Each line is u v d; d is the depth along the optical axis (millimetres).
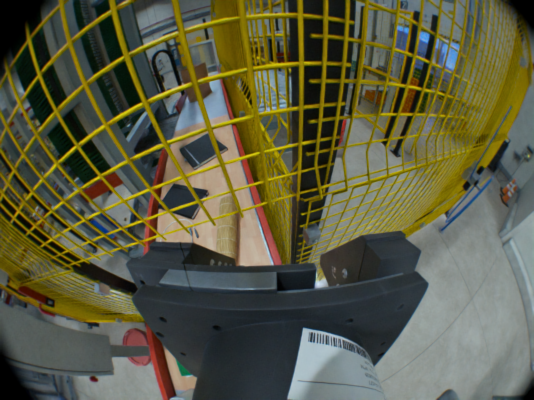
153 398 672
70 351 141
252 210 649
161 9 6240
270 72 2603
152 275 57
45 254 156
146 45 75
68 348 140
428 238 1433
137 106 112
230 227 554
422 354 811
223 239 523
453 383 481
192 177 781
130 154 718
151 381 783
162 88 1186
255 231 599
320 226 1634
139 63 822
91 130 527
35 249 126
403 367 794
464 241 1325
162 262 59
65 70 221
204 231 609
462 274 1124
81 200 781
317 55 131
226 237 528
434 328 917
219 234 537
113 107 795
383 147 2313
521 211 922
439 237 1417
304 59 133
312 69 143
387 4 2586
